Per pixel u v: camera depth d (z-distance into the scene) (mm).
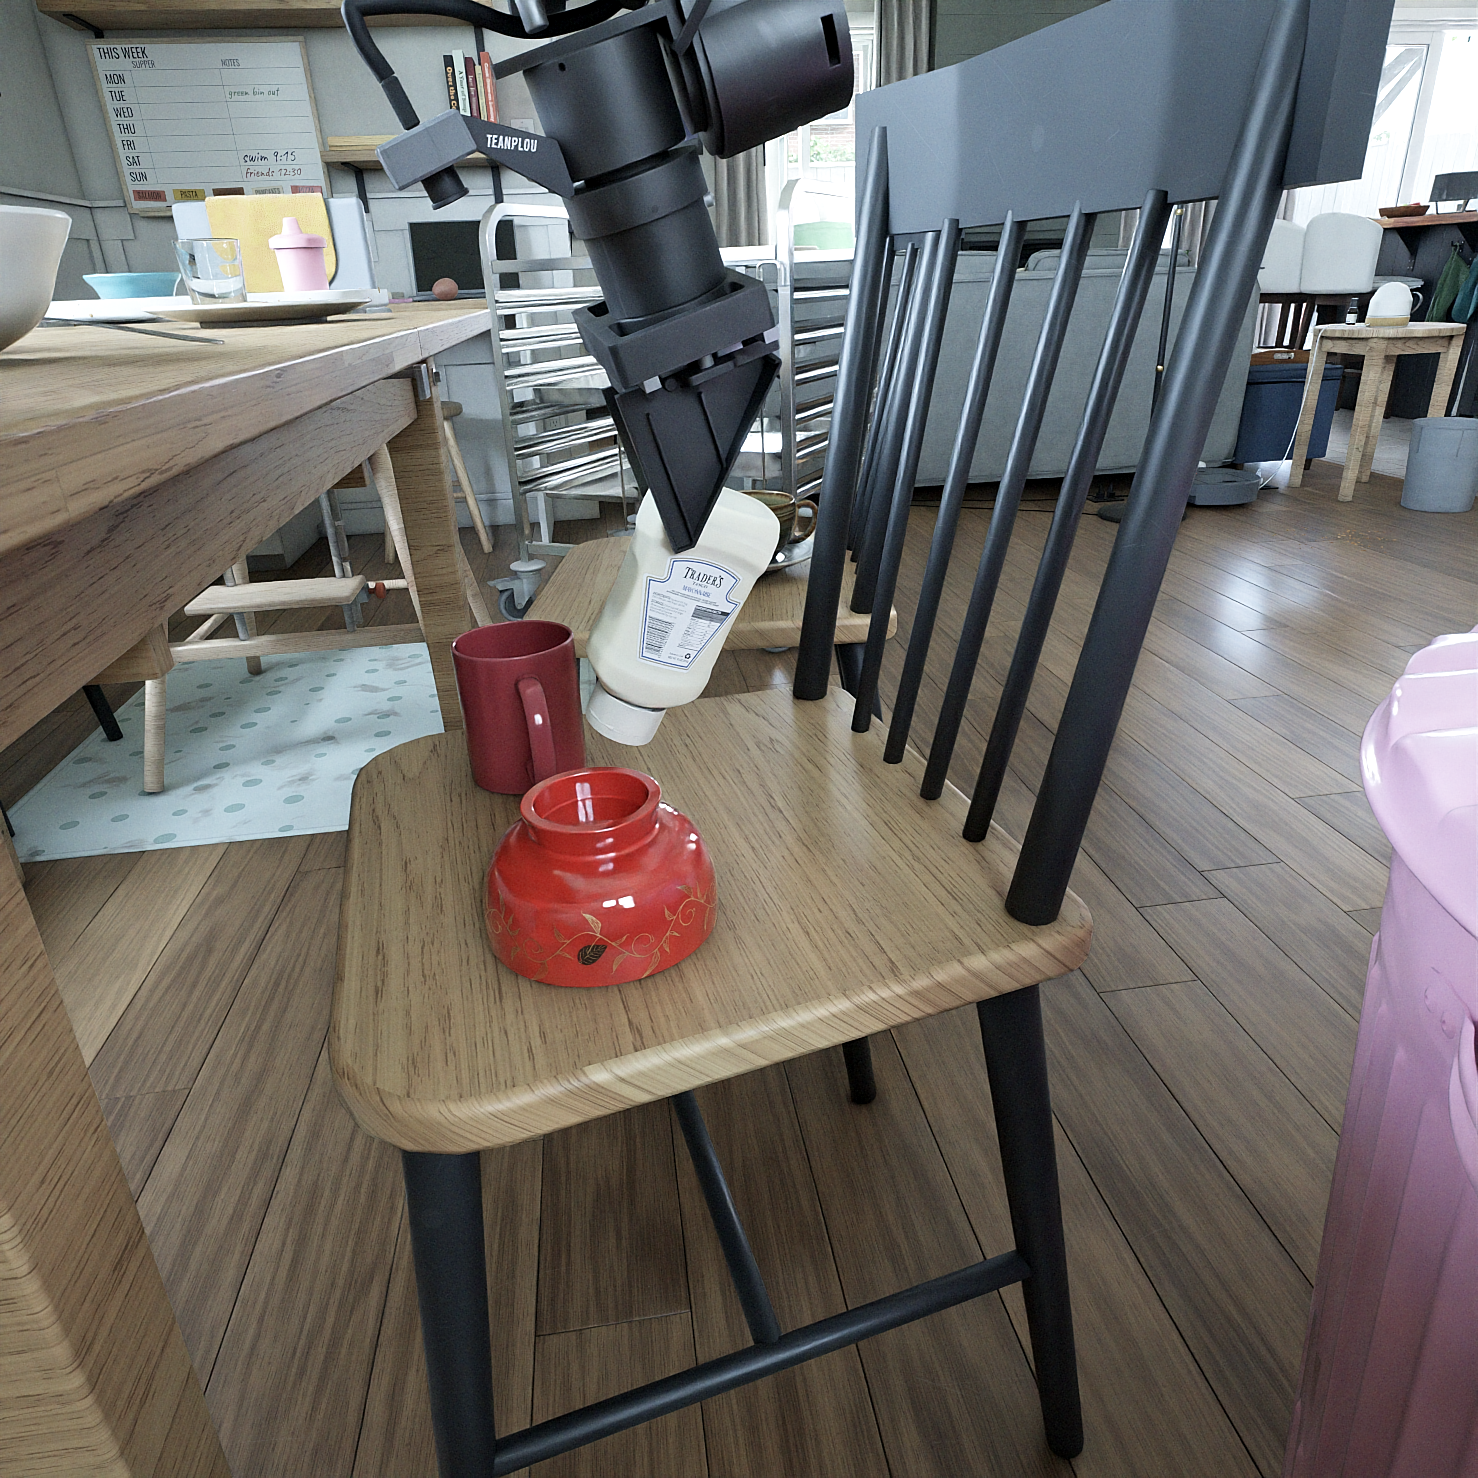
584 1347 806
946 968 495
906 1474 711
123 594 455
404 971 508
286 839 1581
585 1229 906
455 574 1355
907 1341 800
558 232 3294
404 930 540
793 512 1142
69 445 239
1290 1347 784
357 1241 904
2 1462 345
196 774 1809
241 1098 1072
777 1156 973
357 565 3172
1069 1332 664
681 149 433
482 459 3553
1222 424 3697
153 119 3016
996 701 1977
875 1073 1070
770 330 431
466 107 2952
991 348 608
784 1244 884
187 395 311
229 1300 856
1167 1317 810
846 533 774
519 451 2408
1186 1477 703
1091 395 503
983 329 607
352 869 601
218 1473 430
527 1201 937
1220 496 3390
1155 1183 928
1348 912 1299
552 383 2459
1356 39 351
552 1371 789
